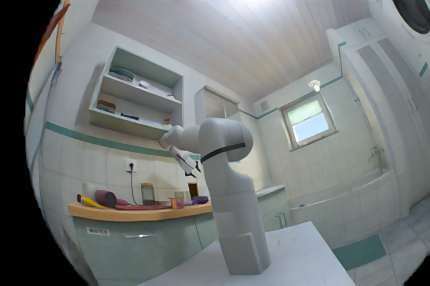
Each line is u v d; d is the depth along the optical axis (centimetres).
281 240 32.2
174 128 61.3
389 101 99.0
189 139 43.4
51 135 24.0
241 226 21.8
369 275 27.6
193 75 175.4
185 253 42.3
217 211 23.8
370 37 113.9
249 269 17.9
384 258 32.4
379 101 103.2
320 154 201.5
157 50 133.4
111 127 71.3
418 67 63.1
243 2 109.4
